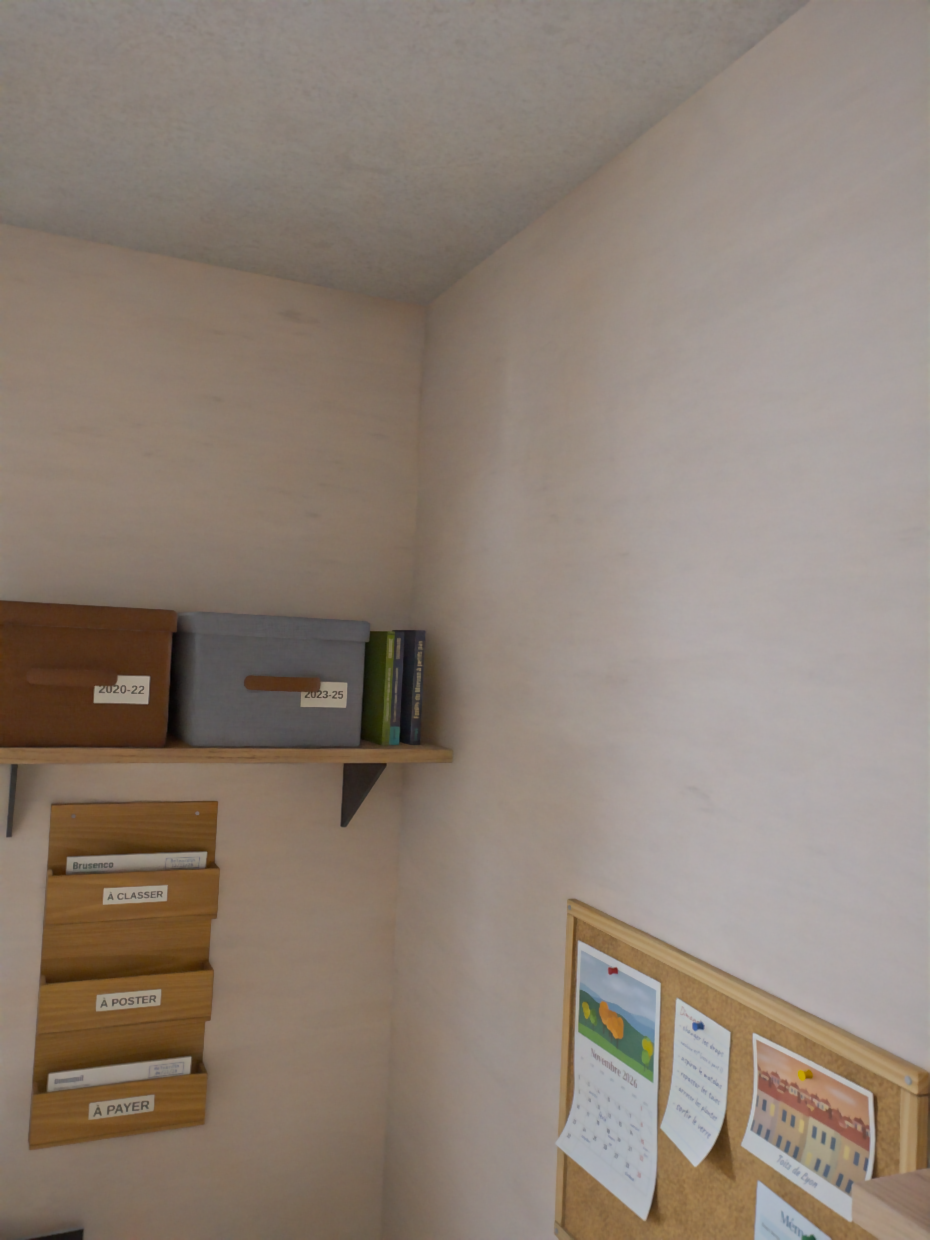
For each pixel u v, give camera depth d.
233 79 1.212
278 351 1.857
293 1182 1.852
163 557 1.772
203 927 1.785
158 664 1.519
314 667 1.616
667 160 1.238
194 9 1.084
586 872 1.315
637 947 1.177
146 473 1.763
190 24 1.110
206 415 1.804
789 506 1.006
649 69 1.151
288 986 1.851
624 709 1.255
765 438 1.044
